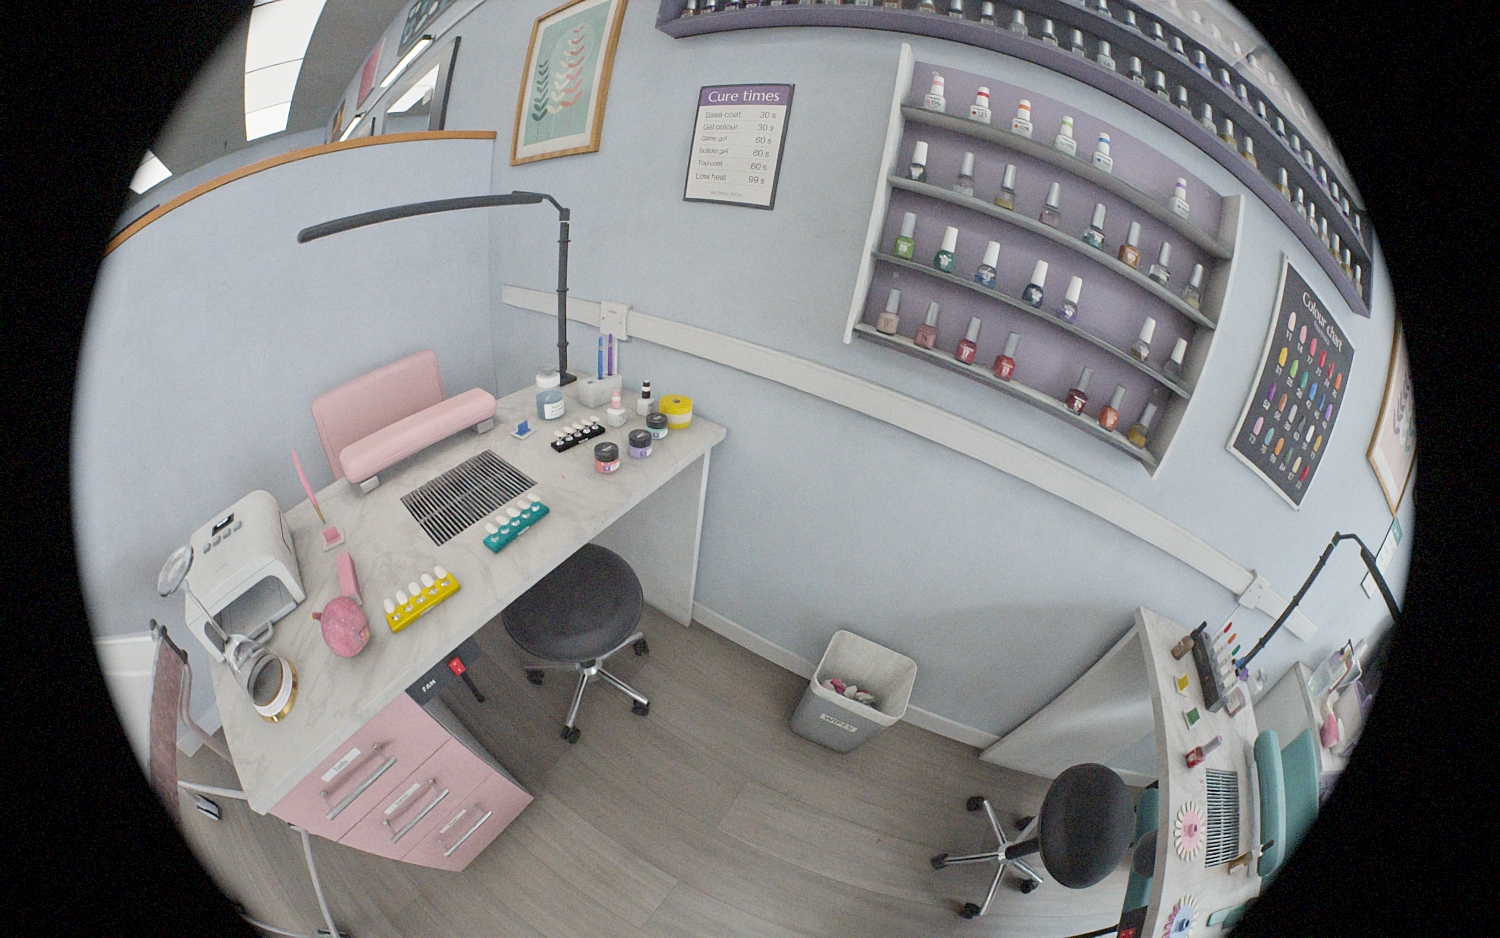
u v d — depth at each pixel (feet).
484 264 3.614
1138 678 1.918
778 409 2.806
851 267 2.149
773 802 2.794
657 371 3.168
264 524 0.966
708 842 2.412
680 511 3.475
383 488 1.814
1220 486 1.345
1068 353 1.710
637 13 1.718
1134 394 1.561
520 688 3.270
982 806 2.532
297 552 1.246
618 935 1.527
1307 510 0.777
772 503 3.190
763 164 2.047
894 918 1.765
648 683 3.660
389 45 2.800
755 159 2.050
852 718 2.809
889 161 1.573
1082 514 2.010
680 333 2.821
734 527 3.505
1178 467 1.524
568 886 1.811
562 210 2.433
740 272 2.483
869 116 1.652
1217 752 0.742
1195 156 0.706
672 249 2.625
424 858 1.131
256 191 0.925
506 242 3.386
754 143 1.999
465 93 2.717
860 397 2.408
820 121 1.786
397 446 1.858
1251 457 1.112
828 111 1.733
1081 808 1.422
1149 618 1.753
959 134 1.469
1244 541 1.268
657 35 1.796
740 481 3.249
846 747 3.110
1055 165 1.286
